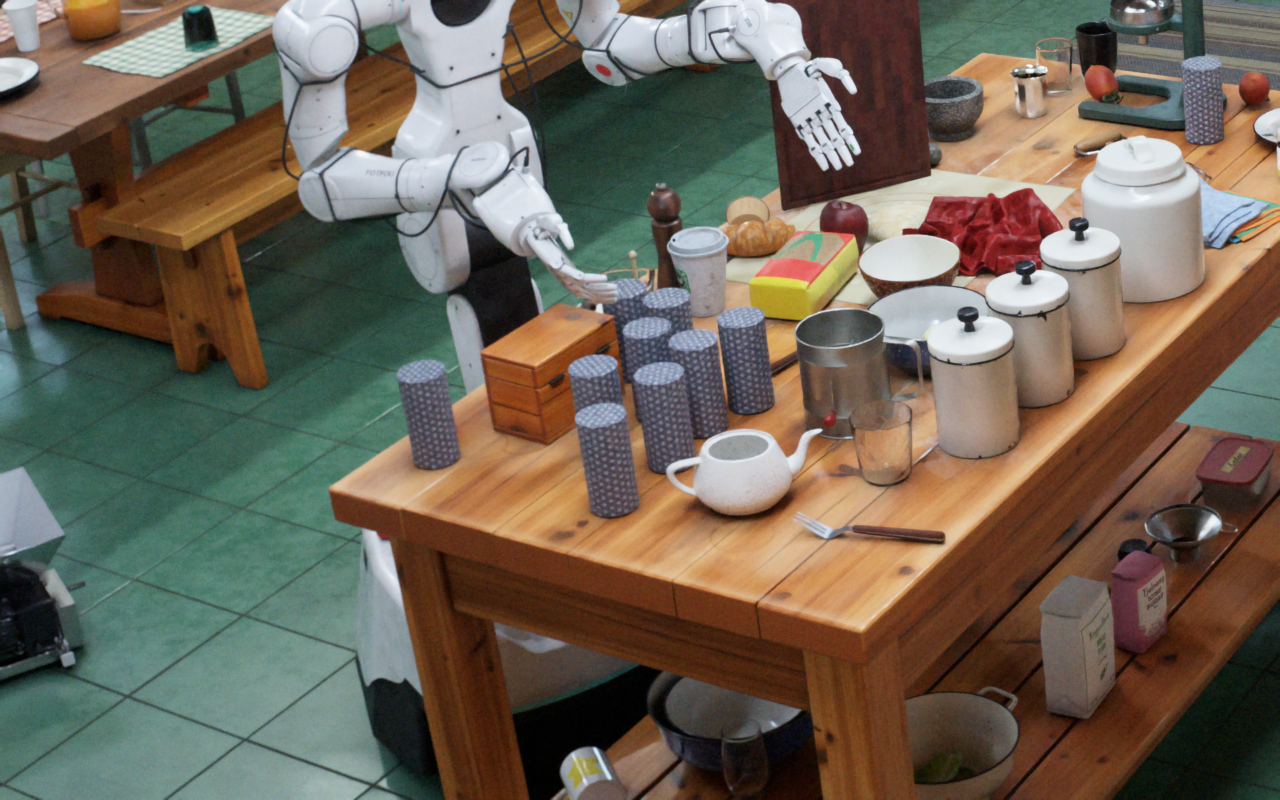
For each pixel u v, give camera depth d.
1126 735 4.000
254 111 7.457
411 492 3.439
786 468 3.348
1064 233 3.707
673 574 3.211
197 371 5.850
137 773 4.375
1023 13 7.834
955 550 3.248
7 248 6.608
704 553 3.257
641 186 6.748
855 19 4.197
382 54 3.862
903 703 3.273
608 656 4.184
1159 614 4.222
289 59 3.731
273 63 7.845
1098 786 3.881
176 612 4.876
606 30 4.222
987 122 4.571
